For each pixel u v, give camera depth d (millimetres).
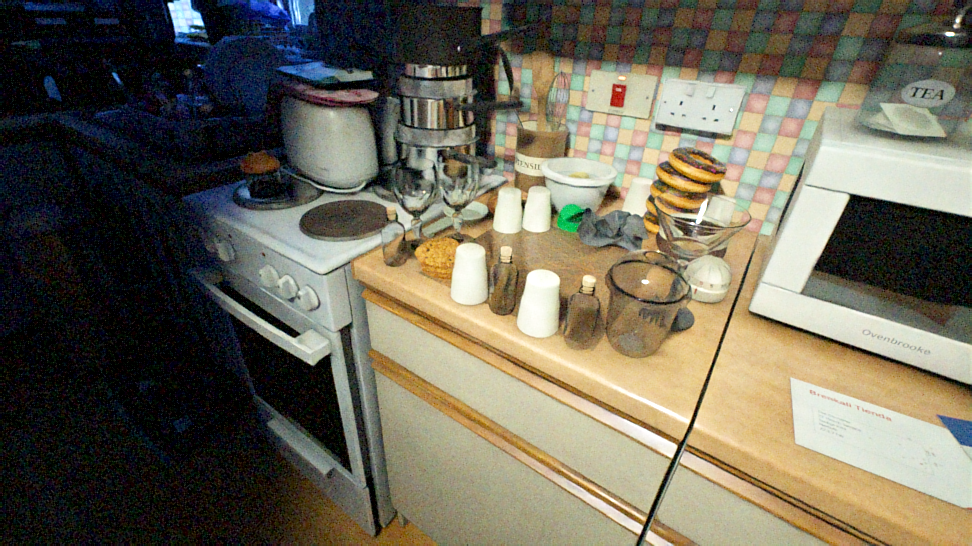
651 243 834
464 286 626
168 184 1138
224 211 910
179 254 1355
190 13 2086
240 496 1293
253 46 1298
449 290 674
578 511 684
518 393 653
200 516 1239
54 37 1684
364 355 881
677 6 817
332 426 999
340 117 937
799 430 464
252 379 1222
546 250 793
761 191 859
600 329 601
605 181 862
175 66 1847
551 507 723
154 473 1346
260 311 972
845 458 436
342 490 1146
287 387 1073
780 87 776
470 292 629
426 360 766
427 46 846
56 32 1685
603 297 668
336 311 776
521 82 1065
